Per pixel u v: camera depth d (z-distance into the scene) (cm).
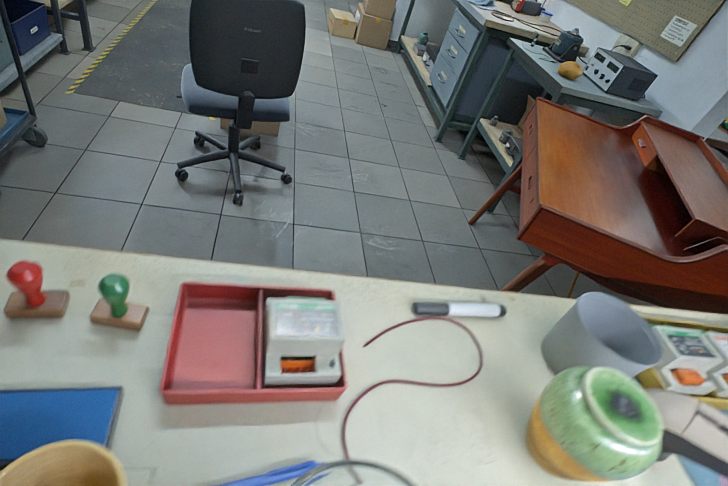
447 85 286.4
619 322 51.6
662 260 110.0
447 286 57.3
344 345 45.9
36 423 32.0
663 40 207.0
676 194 146.6
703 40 190.2
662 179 153.7
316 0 494.5
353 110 300.0
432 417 42.3
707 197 131.3
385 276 184.0
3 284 40.8
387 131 289.2
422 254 201.7
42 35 231.6
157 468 33.0
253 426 37.2
